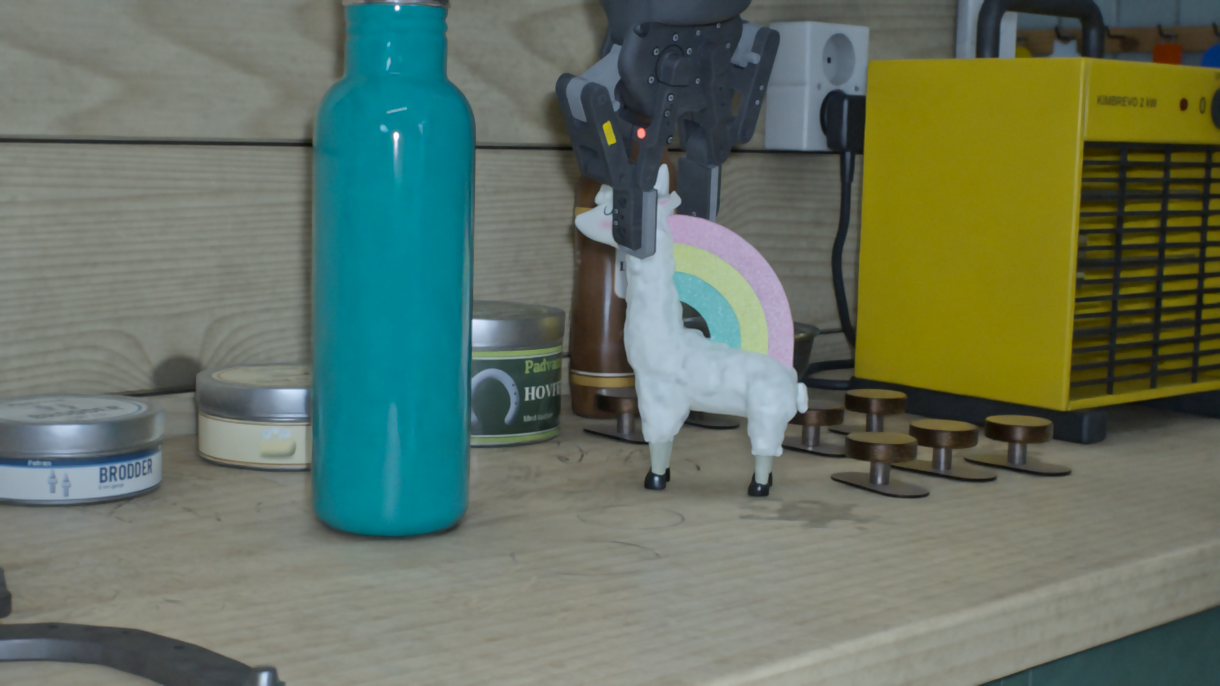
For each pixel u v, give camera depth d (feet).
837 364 4.624
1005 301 3.673
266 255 3.519
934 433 3.186
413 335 2.558
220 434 3.119
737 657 2.077
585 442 3.464
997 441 3.601
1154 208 4.151
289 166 3.533
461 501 2.655
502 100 3.886
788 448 3.440
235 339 3.491
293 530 2.658
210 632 2.120
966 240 3.739
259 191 3.493
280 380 3.172
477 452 3.328
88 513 2.732
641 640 2.136
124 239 3.306
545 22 3.946
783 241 4.565
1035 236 3.608
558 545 2.608
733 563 2.528
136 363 3.350
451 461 2.622
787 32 4.401
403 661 2.027
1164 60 8.166
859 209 4.760
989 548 2.661
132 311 3.333
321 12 3.546
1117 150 4.216
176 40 3.335
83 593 2.276
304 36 3.525
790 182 4.559
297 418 3.084
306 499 2.877
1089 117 3.532
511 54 3.889
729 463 3.286
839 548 2.636
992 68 3.663
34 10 3.140
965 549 2.651
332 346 2.580
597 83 2.727
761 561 2.544
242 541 2.580
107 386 3.314
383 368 2.556
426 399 2.579
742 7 2.741
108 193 3.274
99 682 1.921
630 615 2.244
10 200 3.147
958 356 3.772
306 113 3.547
